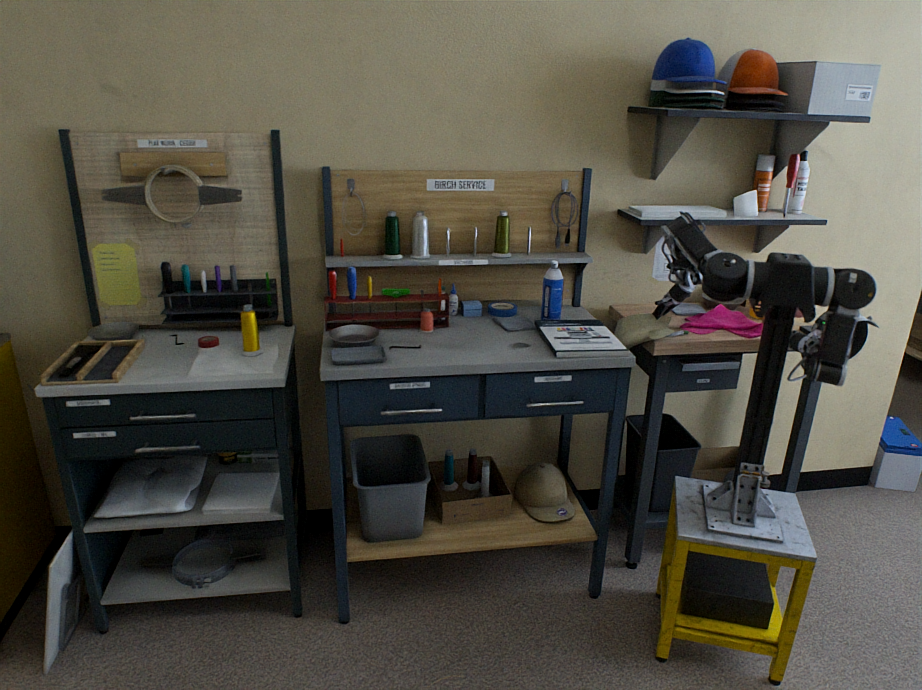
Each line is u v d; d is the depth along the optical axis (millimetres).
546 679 1938
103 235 2021
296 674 1931
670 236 1856
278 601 2208
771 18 2153
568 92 2135
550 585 2315
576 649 2047
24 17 1816
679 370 2142
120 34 1872
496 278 2278
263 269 2139
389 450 2317
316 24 1947
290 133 2043
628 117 2194
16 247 2028
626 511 2408
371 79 2026
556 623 2147
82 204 1980
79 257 2070
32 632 2038
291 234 2153
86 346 1940
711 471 2467
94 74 1897
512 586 2306
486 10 2008
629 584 2327
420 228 2103
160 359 1926
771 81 2001
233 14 1902
